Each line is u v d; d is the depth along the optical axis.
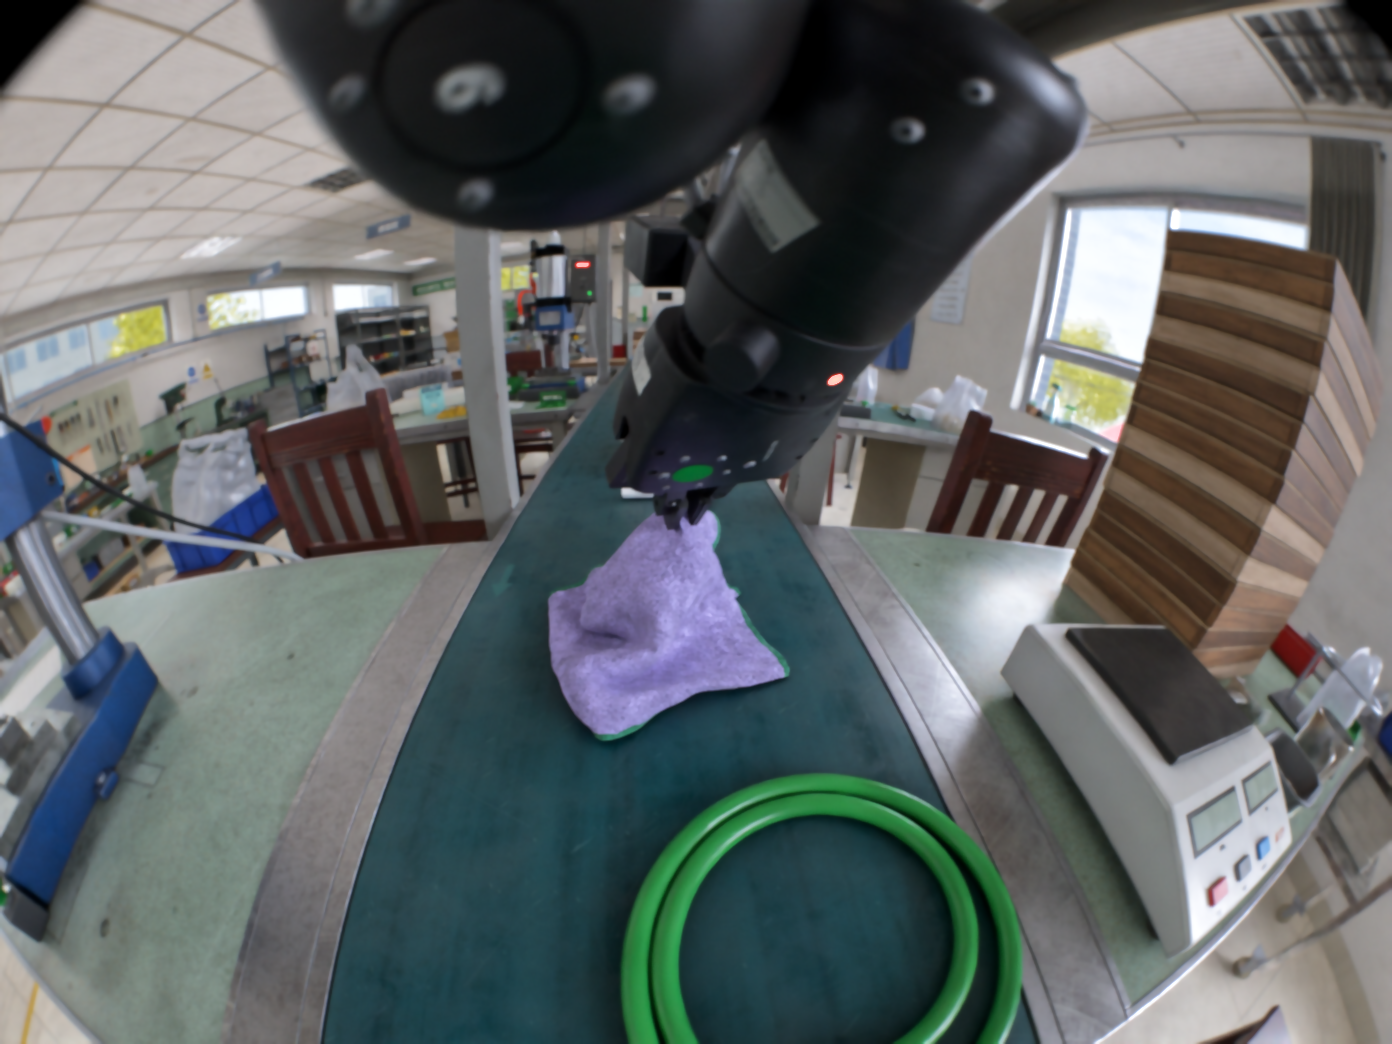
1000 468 0.676
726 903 0.213
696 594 0.330
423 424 1.113
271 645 0.332
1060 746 0.275
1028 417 2.263
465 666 0.335
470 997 0.159
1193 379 0.265
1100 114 0.642
